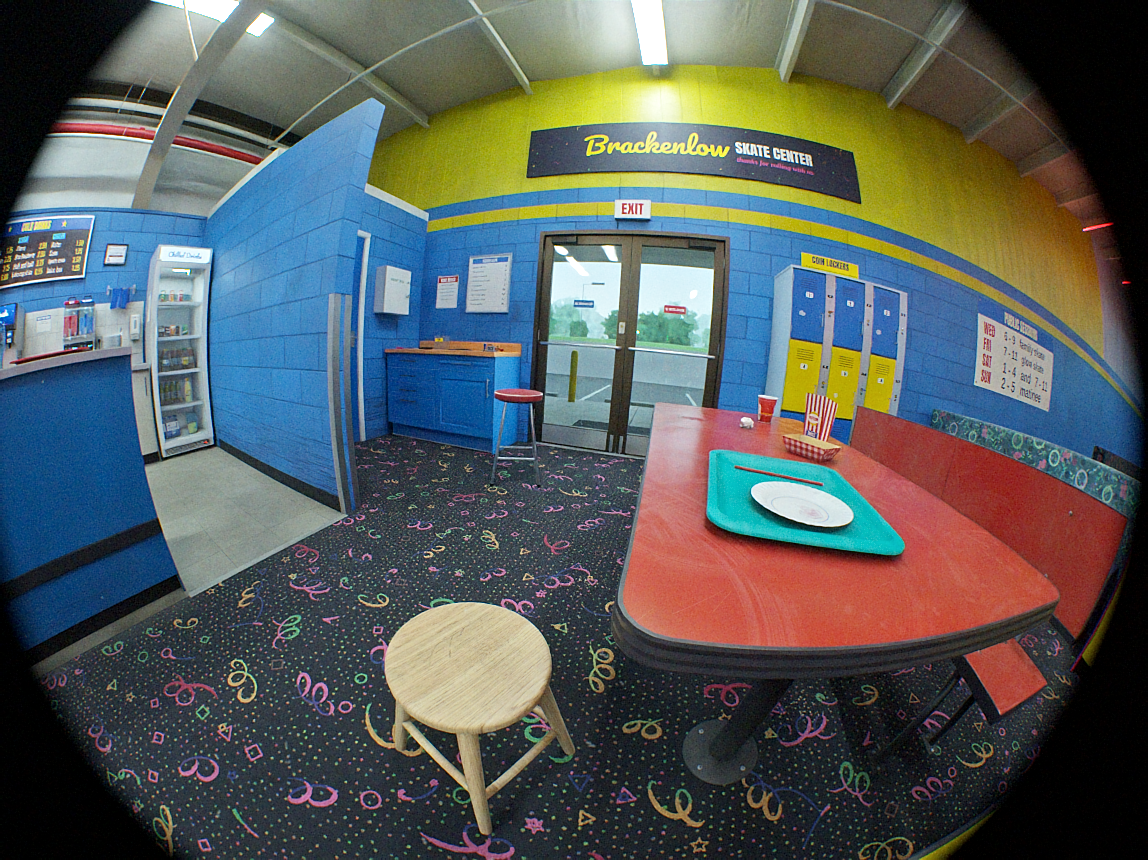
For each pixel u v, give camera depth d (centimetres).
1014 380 152.4
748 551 35.2
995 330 158.0
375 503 184.7
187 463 179.3
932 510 40.4
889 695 53.0
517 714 37.9
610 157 264.8
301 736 46.2
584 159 272.1
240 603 82.1
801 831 24.1
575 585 132.6
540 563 146.8
